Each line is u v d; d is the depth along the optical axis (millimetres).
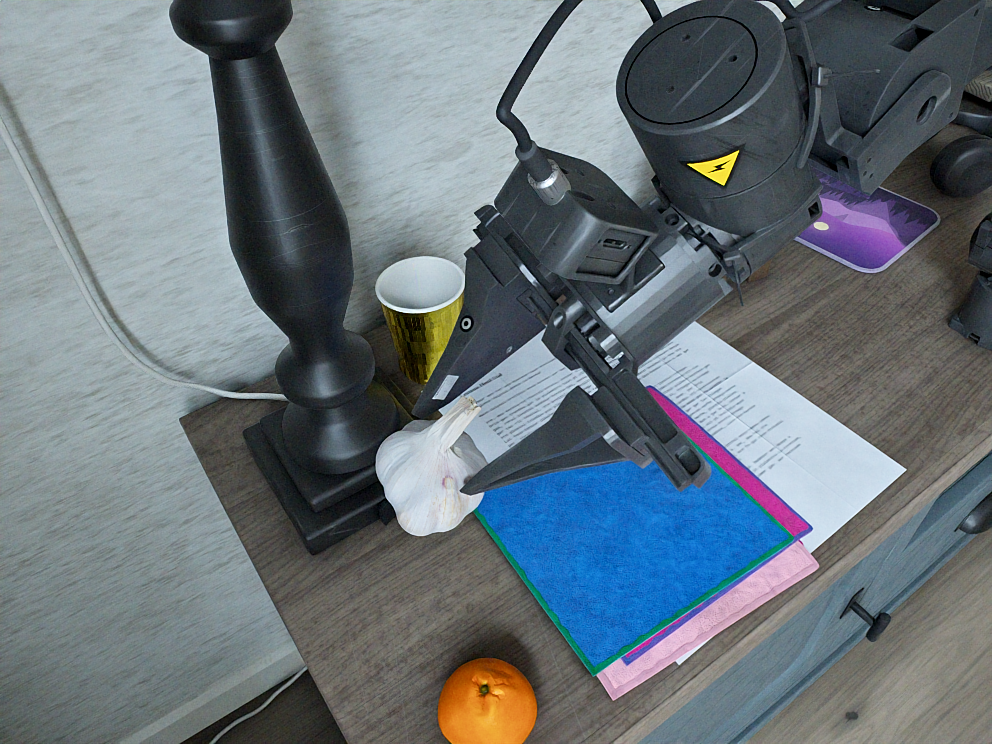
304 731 1013
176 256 617
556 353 343
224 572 878
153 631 866
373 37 606
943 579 1139
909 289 764
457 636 518
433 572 554
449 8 629
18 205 523
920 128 318
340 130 637
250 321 697
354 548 570
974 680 1027
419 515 352
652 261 317
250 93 385
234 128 396
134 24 501
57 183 530
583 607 521
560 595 529
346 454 557
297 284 453
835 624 851
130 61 512
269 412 673
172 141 561
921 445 621
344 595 543
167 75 532
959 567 1152
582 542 557
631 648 499
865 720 997
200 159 582
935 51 301
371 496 572
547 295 348
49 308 579
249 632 975
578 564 545
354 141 651
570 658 504
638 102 275
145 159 557
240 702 1033
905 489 591
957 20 297
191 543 819
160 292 627
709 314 747
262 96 388
